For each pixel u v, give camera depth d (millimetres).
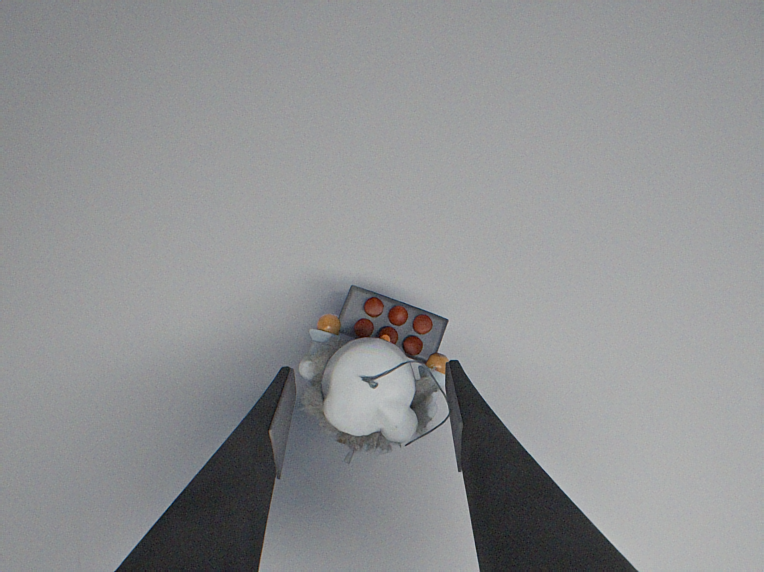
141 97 267
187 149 277
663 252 328
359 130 293
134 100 267
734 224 335
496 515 136
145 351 285
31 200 261
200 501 135
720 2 322
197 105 275
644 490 338
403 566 318
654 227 326
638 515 339
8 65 241
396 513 315
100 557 288
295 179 290
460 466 183
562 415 326
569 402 326
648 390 333
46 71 250
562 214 317
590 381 327
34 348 271
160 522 127
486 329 315
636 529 339
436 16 293
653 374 333
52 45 247
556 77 309
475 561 324
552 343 322
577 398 327
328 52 285
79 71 255
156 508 293
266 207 289
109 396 283
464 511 321
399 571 318
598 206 320
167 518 128
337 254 298
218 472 146
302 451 304
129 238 277
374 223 300
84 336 277
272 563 306
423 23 292
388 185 299
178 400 290
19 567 279
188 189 280
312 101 287
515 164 310
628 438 334
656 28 316
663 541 343
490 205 309
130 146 270
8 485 274
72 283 272
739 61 328
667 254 329
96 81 259
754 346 344
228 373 294
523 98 307
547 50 306
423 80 296
